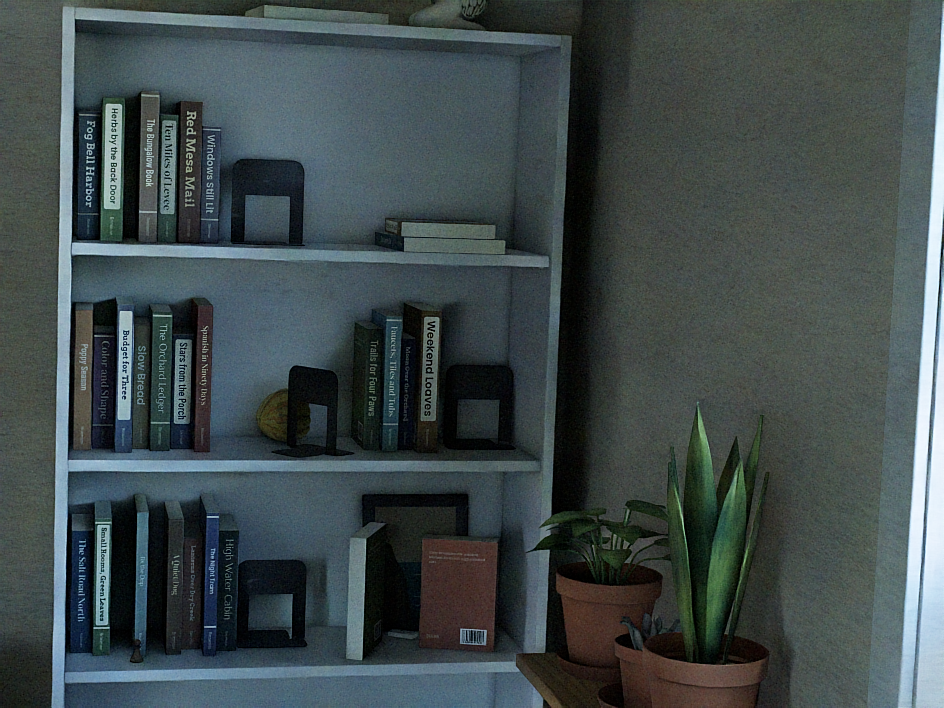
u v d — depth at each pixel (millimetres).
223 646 2905
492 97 3062
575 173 3142
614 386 2893
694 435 2013
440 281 3076
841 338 2037
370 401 2925
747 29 2341
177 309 2981
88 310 2794
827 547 2065
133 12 2660
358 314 3050
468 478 3124
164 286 2972
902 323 1850
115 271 2952
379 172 3032
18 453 2980
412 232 2820
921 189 1813
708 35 2486
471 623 2962
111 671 2768
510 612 3072
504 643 3023
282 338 3025
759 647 2099
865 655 1962
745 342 2329
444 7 2859
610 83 2943
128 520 2999
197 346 2823
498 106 3066
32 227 2946
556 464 3192
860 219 1993
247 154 2980
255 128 2978
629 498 2805
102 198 2773
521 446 3015
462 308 3090
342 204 3024
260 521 3050
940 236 1800
